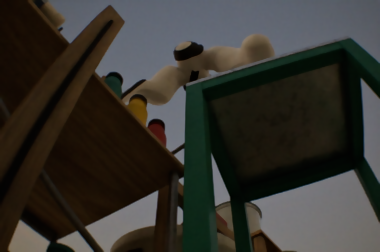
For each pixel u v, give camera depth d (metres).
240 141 0.839
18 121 0.374
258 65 0.716
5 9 0.594
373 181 0.759
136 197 0.911
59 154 0.822
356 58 0.600
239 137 0.832
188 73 1.282
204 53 1.265
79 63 0.551
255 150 0.856
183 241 0.403
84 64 0.585
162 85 1.223
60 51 0.660
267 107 0.783
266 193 0.899
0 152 0.326
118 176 0.865
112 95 0.727
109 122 0.766
